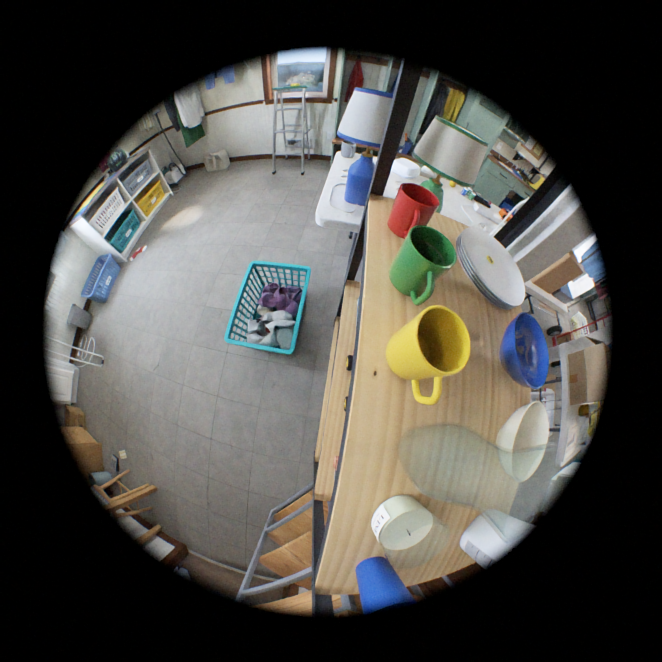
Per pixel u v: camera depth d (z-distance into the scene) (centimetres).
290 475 98.3
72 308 88.8
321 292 136.0
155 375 108.7
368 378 26.5
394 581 10.4
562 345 58.2
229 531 78.3
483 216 77.2
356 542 18.2
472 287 33.1
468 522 18.5
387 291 30.9
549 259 30.5
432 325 24.2
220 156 170.0
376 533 16.1
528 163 94.7
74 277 86.2
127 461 81.6
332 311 132.1
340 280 140.0
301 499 88.3
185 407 104.9
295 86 85.1
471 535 15.5
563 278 50.2
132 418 95.2
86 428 77.4
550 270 51.8
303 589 55.3
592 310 192.6
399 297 30.7
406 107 17.2
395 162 74.6
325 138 169.1
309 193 172.2
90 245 95.8
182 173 173.8
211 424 103.7
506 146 95.0
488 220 76.8
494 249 34.1
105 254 111.8
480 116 68.5
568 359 53.9
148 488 72.9
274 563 43.4
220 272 137.0
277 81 90.5
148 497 74.7
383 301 30.3
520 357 27.9
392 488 21.6
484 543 11.8
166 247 144.2
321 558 17.6
